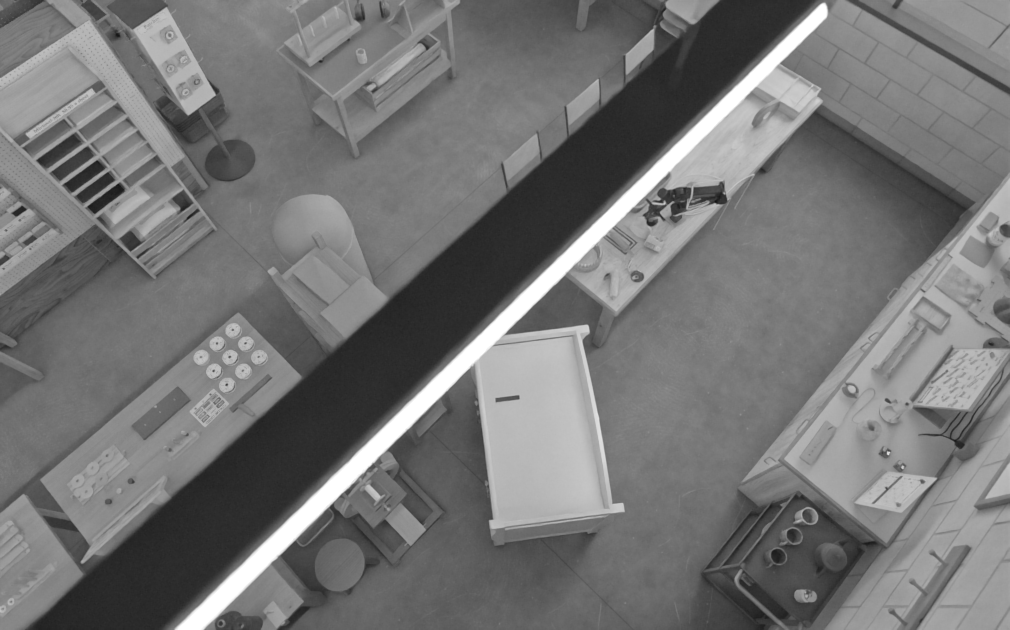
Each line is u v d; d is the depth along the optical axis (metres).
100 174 4.090
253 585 3.508
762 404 4.563
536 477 3.585
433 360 0.849
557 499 3.540
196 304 4.939
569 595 4.139
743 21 1.048
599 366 4.691
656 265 4.142
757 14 1.053
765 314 4.809
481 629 4.079
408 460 4.474
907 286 4.518
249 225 5.182
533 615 4.102
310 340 4.812
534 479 3.582
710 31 1.042
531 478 3.584
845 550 3.446
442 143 5.430
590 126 0.980
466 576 4.194
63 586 3.413
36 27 3.856
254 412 3.734
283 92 5.662
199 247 5.119
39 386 4.727
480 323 0.868
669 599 4.118
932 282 3.911
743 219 5.105
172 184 4.654
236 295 4.959
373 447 0.871
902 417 3.622
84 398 4.687
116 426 3.721
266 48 5.848
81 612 0.747
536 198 0.936
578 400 3.739
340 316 3.353
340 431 0.818
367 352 0.855
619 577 4.172
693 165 4.410
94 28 3.845
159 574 0.761
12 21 3.878
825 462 3.542
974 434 3.528
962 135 4.718
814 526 3.493
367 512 3.649
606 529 4.281
